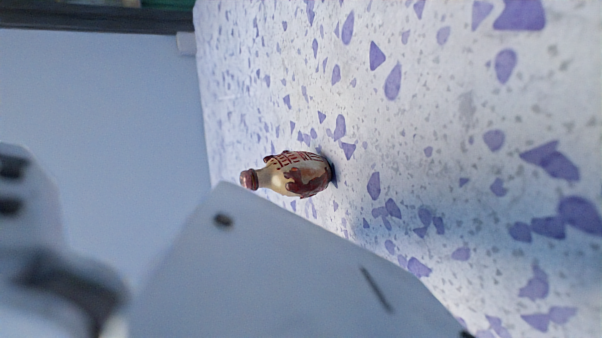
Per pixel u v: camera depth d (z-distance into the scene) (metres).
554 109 0.099
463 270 0.137
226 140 0.547
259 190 0.405
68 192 0.662
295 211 0.304
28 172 0.065
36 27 0.597
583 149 0.094
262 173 0.214
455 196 0.136
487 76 0.116
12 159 0.075
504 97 0.112
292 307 0.051
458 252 0.138
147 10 0.643
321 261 0.078
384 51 0.163
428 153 0.146
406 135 0.157
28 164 0.076
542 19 0.098
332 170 0.228
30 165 0.073
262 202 0.102
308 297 0.057
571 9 0.092
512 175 0.113
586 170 0.094
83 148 0.663
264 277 0.055
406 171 0.160
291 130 0.286
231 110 0.484
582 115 0.093
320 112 0.233
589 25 0.089
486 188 0.123
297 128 0.273
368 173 0.190
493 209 0.121
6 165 0.060
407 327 0.067
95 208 0.686
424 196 0.152
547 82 0.099
